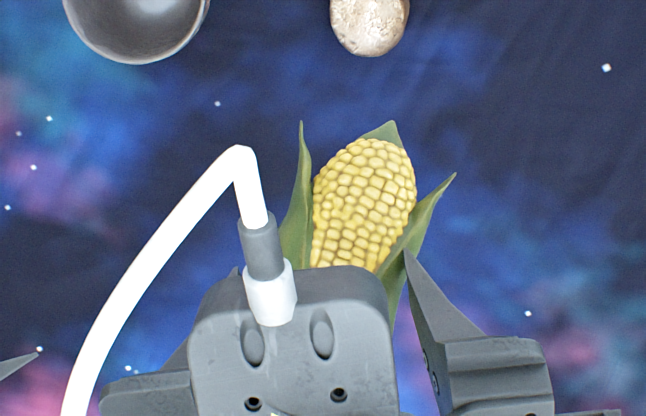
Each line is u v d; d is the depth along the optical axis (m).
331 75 0.692
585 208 0.699
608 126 0.688
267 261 0.261
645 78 0.681
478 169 0.698
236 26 0.689
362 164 0.430
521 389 0.347
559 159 0.694
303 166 0.429
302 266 0.418
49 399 0.746
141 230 0.719
